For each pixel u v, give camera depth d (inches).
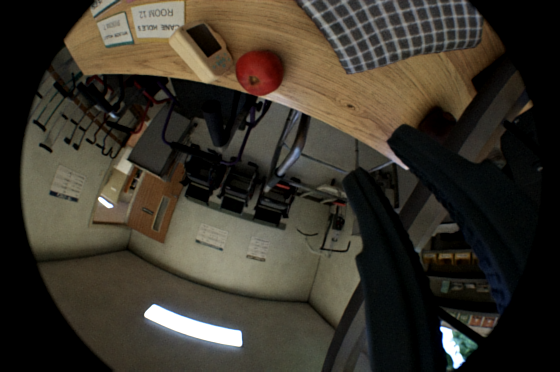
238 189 90.36
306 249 118.56
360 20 2.06
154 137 45.93
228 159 100.54
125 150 137.25
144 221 80.04
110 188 116.15
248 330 49.72
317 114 9.31
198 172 111.35
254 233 111.51
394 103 6.33
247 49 5.65
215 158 25.49
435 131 4.93
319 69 6.13
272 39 4.97
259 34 4.76
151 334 20.10
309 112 9.34
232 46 5.49
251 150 80.33
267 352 34.76
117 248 59.68
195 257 91.61
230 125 13.18
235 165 108.41
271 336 48.16
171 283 67.22
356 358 2.81
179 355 17.60
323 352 36.37
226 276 93.67
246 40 5.13
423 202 3.96
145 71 6.64
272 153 78.09
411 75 4.33
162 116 48.17
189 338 29.24
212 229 102.84
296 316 74.56
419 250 3.83
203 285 85.42
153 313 31.07
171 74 7.31
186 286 73.27
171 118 51.13
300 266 112.16
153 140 45.63
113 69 5.40
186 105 23.07
